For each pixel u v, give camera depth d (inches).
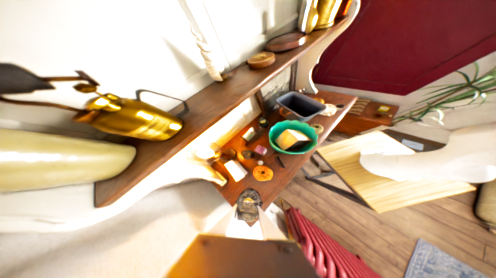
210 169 17.86
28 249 7.21
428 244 28.52
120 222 11.16
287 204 40.99
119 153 5.78
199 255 2.29
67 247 8.11
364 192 16.08
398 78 24.32
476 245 26.89
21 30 3.71
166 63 7.03
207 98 8.47
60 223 4.22
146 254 10.15
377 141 19.60
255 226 23.51
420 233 29.92
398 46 20.37
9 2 3.37
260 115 23.67
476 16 14.51
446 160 9.54
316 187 41.81
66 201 4.80
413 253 28.28
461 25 15.55
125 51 5.55
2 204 3.82
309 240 20.47
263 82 8.07
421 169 11.39
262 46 11.54
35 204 4.24
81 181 4.85
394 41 20.12
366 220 33.75
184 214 16.24
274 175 15.76
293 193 42.54
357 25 20.90
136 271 8.93
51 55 4.33
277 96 21.37
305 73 20.36
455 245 27.59
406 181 15.65
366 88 29.53
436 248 27.91
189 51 7.48
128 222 11.54
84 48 4.72
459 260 26.31
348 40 23.43
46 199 4.52
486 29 14.87
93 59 5.06
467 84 22.27
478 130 7.82
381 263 28.72
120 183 5.57
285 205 40.96
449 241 28.12
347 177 17.63
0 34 3.55
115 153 5.62
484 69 22.22
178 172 11.80
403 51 20.56
